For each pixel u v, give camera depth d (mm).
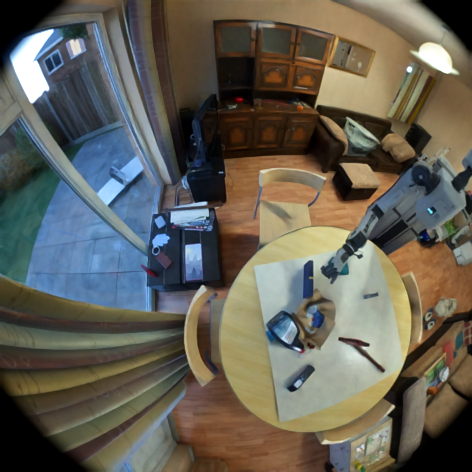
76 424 116
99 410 221
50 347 181
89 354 308
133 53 745
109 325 429
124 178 2144
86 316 391
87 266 1594
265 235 1282
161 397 612
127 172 2204
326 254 910
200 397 1045
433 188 442
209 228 1477
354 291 800
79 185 681
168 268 1312
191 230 1478
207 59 1472
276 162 2366
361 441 426
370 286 806
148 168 1797
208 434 838
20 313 136
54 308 264
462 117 966
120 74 877
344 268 849
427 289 1400
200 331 1355
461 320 798
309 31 996
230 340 712
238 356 675
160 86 1150
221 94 1899
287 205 1443
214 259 1354
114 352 413
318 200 2043
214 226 1497
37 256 1591
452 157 1482
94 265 1606
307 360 644
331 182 2204
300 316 697
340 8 775
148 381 553
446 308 1052
